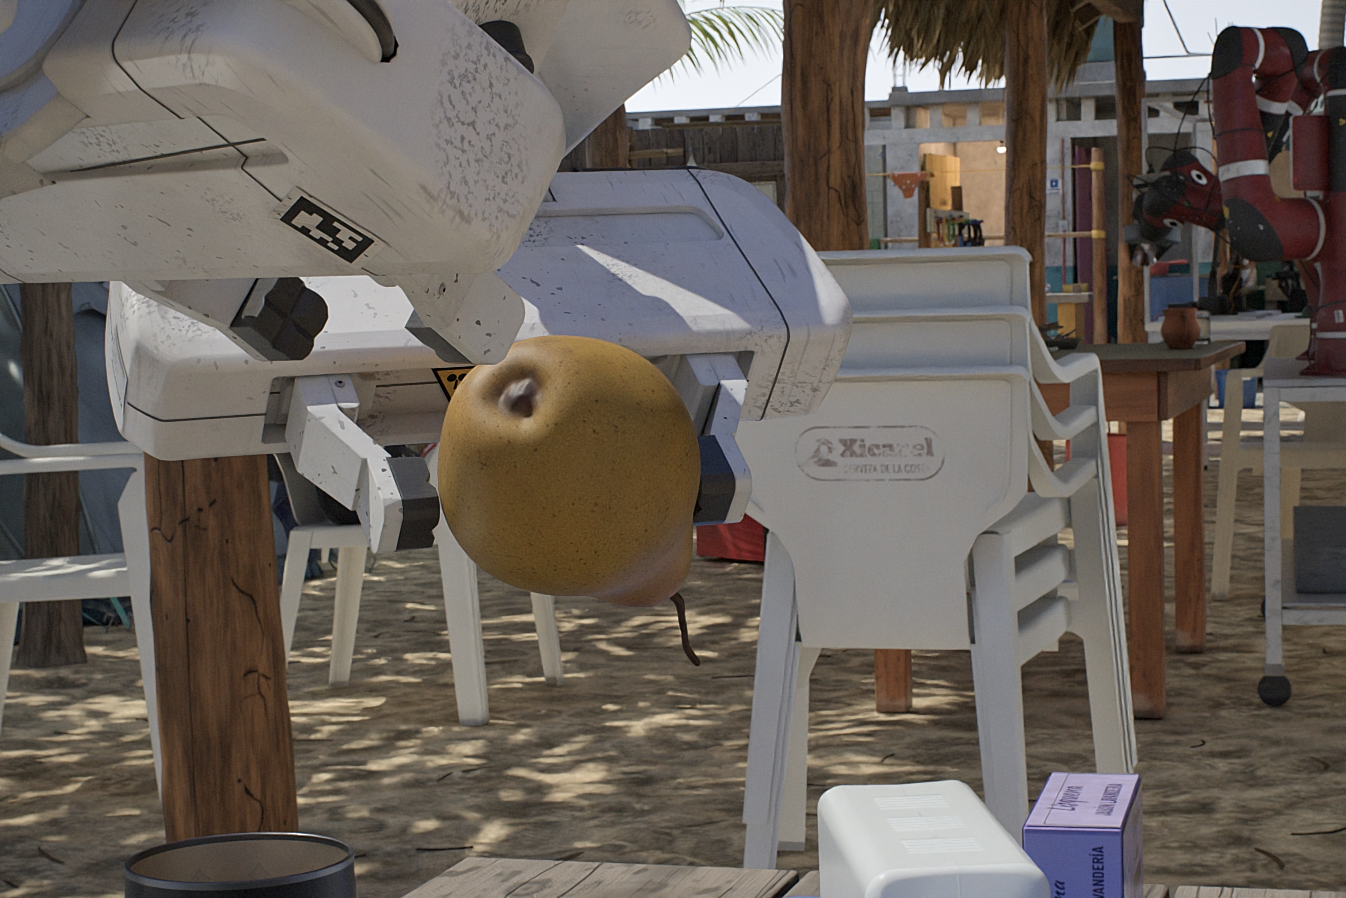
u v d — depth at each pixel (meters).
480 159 0.475
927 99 19.960
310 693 5.977
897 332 3.468
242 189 0.501
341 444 0.628
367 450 0.628
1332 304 5.468
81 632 6.362
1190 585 6.186
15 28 0.520
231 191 0.504
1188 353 5.424
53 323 6.309
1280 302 20.988
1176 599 6.198
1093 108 19.776
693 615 7.188
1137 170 13.719
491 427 0.599
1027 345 3.415
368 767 5.004
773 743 3.617
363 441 0.629
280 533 8.273
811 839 4.250
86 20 0.486
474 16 0.657
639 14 0.727
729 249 0.709
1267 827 4.252
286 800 3.506
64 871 4.163
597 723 5.432
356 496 0.634
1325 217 5.495
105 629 7.207
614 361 0.612
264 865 1.031
